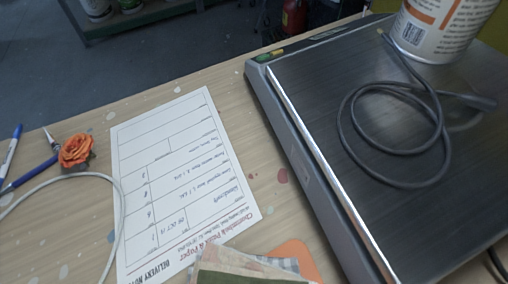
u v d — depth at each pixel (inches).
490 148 9.74
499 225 8.06
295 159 12.56
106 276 11.33
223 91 18.25
